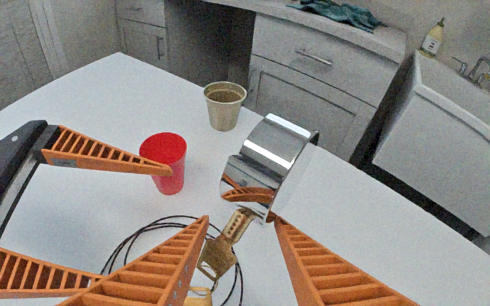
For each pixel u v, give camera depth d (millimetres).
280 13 674
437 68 780
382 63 598
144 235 340
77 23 1045
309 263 94
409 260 343
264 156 120
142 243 331
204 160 456
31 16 801
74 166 164
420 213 415
